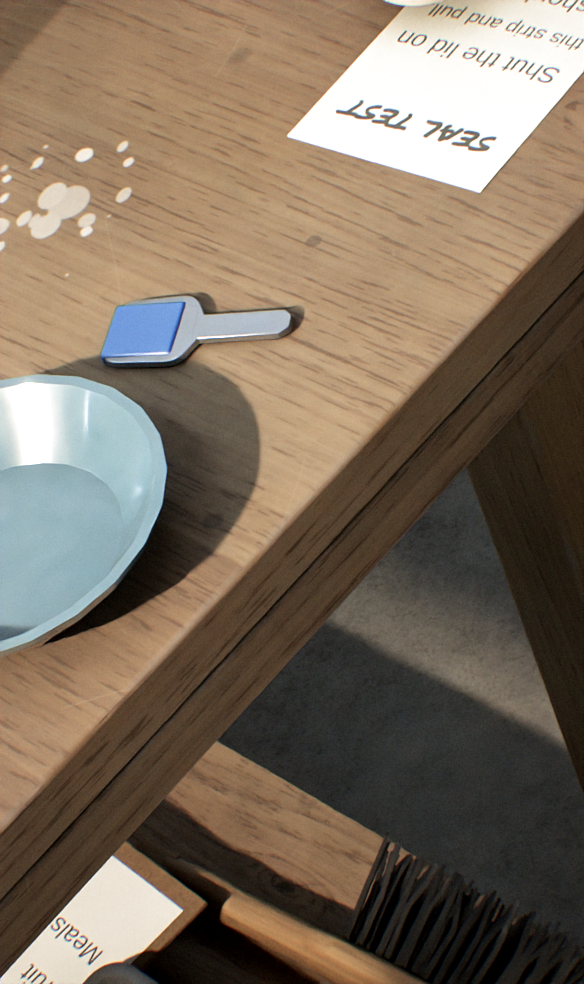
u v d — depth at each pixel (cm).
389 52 72.5
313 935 135.2
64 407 64.6
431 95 70.8
